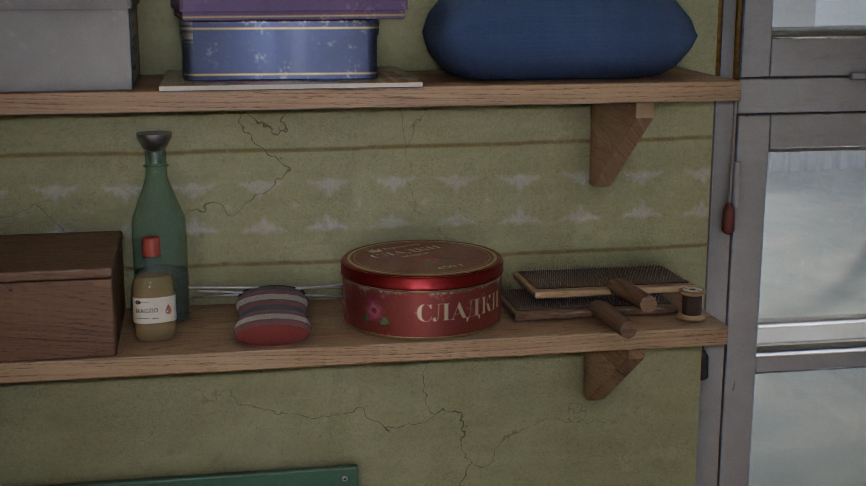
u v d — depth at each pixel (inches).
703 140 62.22
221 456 61.61
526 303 58.14
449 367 62.59
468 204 60.90
